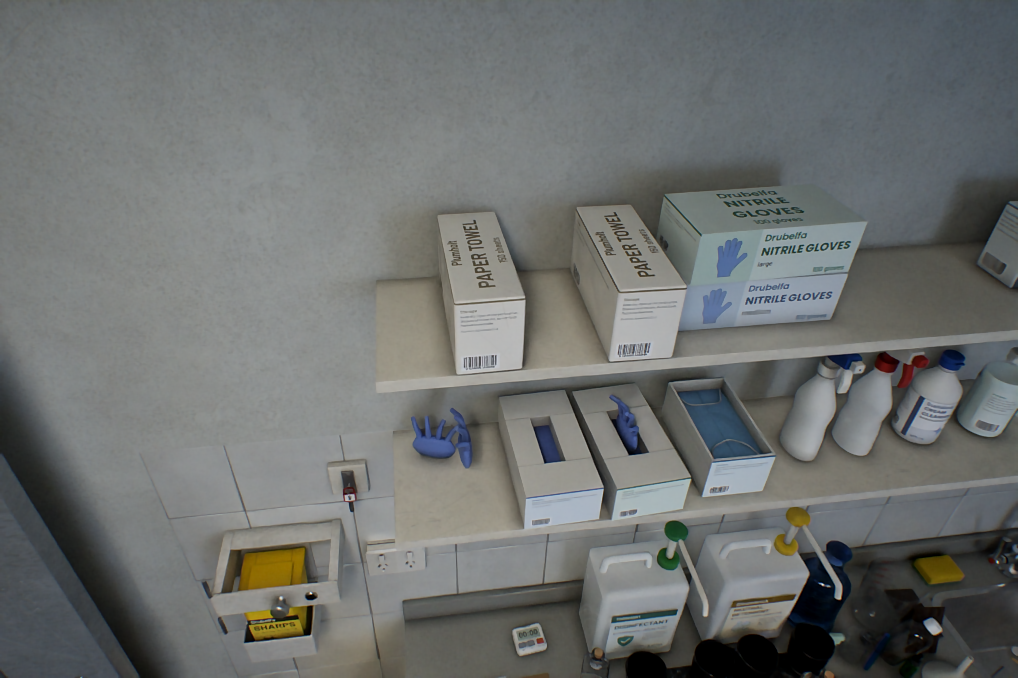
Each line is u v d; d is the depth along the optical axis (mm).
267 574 1260
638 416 1100
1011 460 1123
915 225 1063
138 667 1509
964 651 1458
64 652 1087
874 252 1064
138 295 951
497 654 1448
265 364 1054
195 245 918
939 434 1142
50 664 1102
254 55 785
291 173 876
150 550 1279
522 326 775
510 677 1407
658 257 826
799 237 819
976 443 1156
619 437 1060
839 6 843
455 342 776
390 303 935
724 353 844
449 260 817
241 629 1475
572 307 929
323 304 1002
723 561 1354
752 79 884
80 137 813
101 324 971
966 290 971
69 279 923
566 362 828
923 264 1033
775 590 1350
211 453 1151
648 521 1033
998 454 1134
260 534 1265
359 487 1226
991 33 891
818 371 1044
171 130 823
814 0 834
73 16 737
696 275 827
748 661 1421
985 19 878
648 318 792
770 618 1407
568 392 1179
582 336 873
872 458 1125
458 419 1023
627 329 798
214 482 1194
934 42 887
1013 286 970
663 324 800
